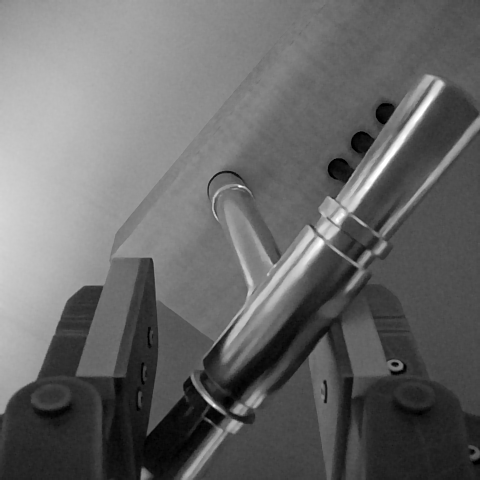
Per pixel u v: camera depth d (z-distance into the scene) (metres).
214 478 0.257
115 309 0.104
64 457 0.074
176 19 0.211
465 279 0.246
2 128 0.214
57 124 0.216
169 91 0.217
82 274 0.230
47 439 0.077
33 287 0.229
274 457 0.257
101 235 0.227
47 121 0.215
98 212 0.225
